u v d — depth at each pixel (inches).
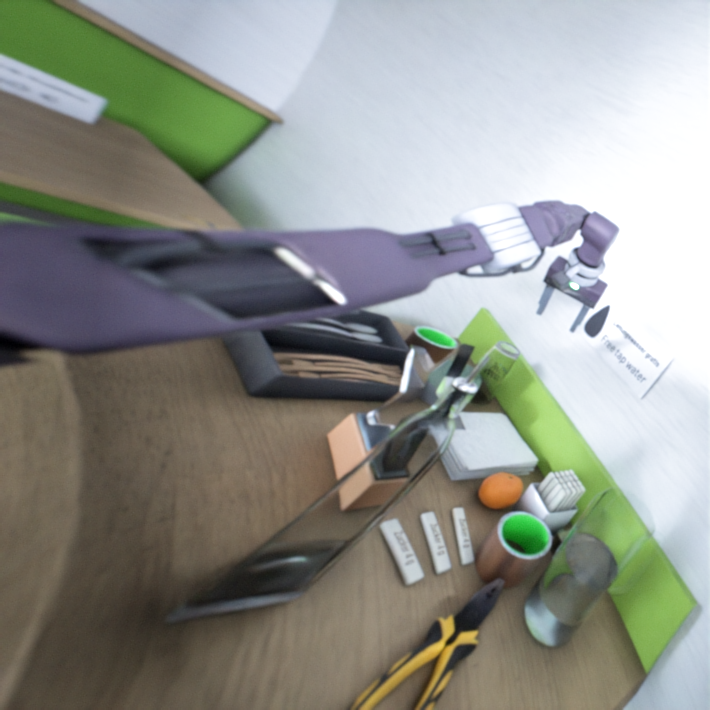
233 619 19.62
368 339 36.42
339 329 35.85
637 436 32.38
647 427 32.18
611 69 48.81
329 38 82.60
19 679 18.34
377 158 70.17
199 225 55.18
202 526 21.53
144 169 61.60
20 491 22.79
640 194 40.70
